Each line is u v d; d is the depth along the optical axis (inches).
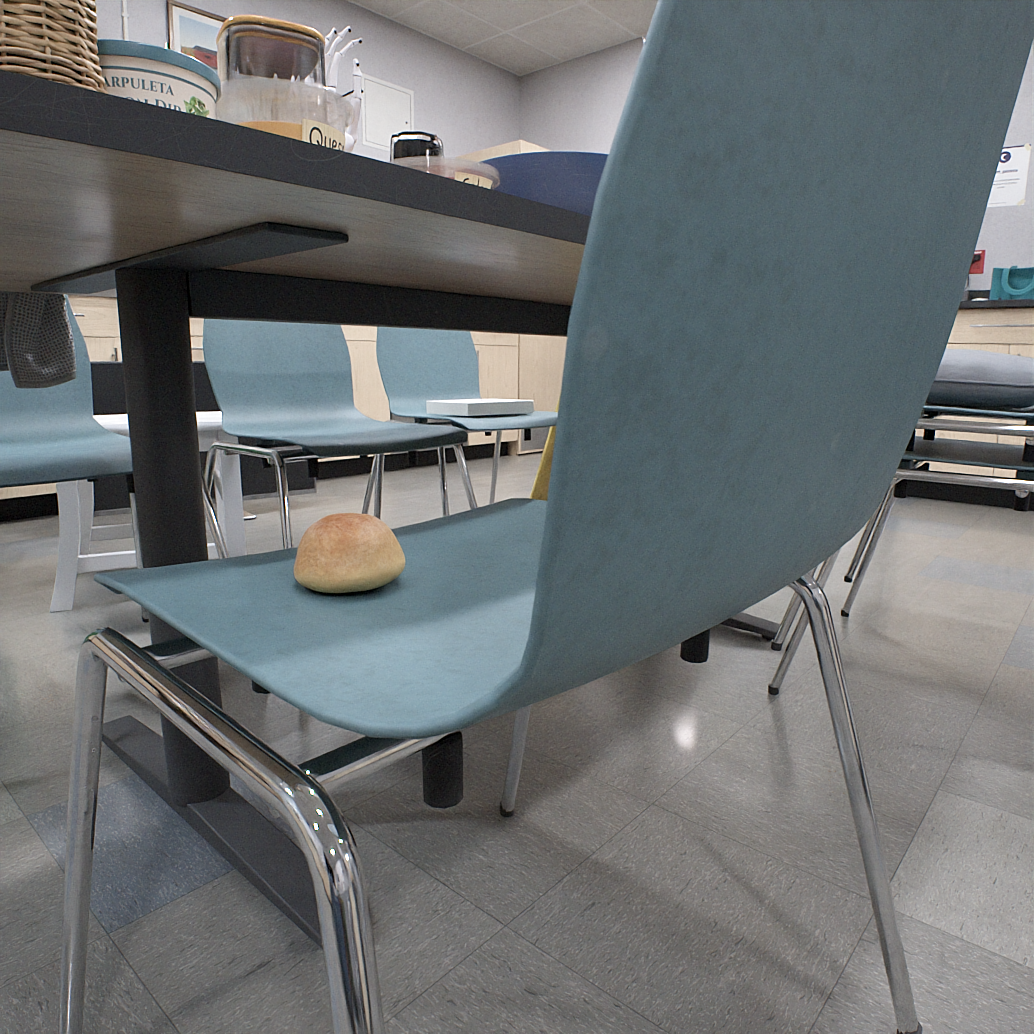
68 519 67.45
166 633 33.80
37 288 38.10
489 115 196.83
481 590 19.33
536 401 193.44
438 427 64.90
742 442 10.85
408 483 145.51
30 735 45.37
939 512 120.61
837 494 15.15
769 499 12.40
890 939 24.02
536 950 29.14
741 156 8.30
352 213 21.22
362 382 149.81
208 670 35.15
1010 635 64.23
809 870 33.87
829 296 11.09
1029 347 116.37
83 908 20.47
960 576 82.92
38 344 44.31
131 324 30.84
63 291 39.44
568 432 8.12
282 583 19.11
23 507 109.60
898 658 59.18
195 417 33.36
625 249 7.59
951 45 11.13
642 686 53.99
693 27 7.10
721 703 51.25
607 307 7.73
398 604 17.93
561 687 11.14
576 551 9.12
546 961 28.58
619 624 10.71
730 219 8.59
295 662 13.90
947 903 31.48
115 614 68.10
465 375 94.10
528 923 30.62
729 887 32.80
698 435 9.90
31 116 13.29
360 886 10.28
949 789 40.38
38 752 43.38
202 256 27.36
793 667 57.45
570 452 8.25
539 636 9.47
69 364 45.16
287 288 36.08
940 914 30.82
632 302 7.96
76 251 27.57
